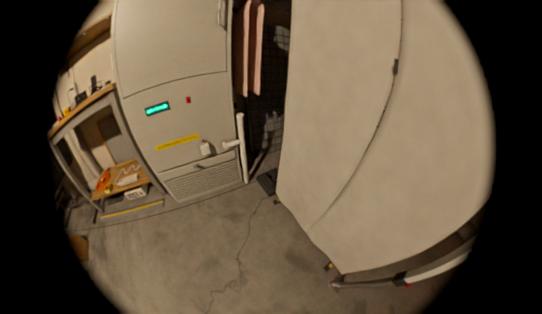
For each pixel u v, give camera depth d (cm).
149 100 37.7
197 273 41.1
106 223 34.5
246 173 89.9
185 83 44.2
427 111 10.2
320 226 43.8
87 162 38.3
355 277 39.7
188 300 25.4
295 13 25.3
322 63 26.6
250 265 51.2
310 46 27.2
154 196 74.5
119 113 36.0
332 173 34.4
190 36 33.6
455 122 5.5
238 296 35.1
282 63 104.8
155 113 42.1
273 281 44.1
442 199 7.9
